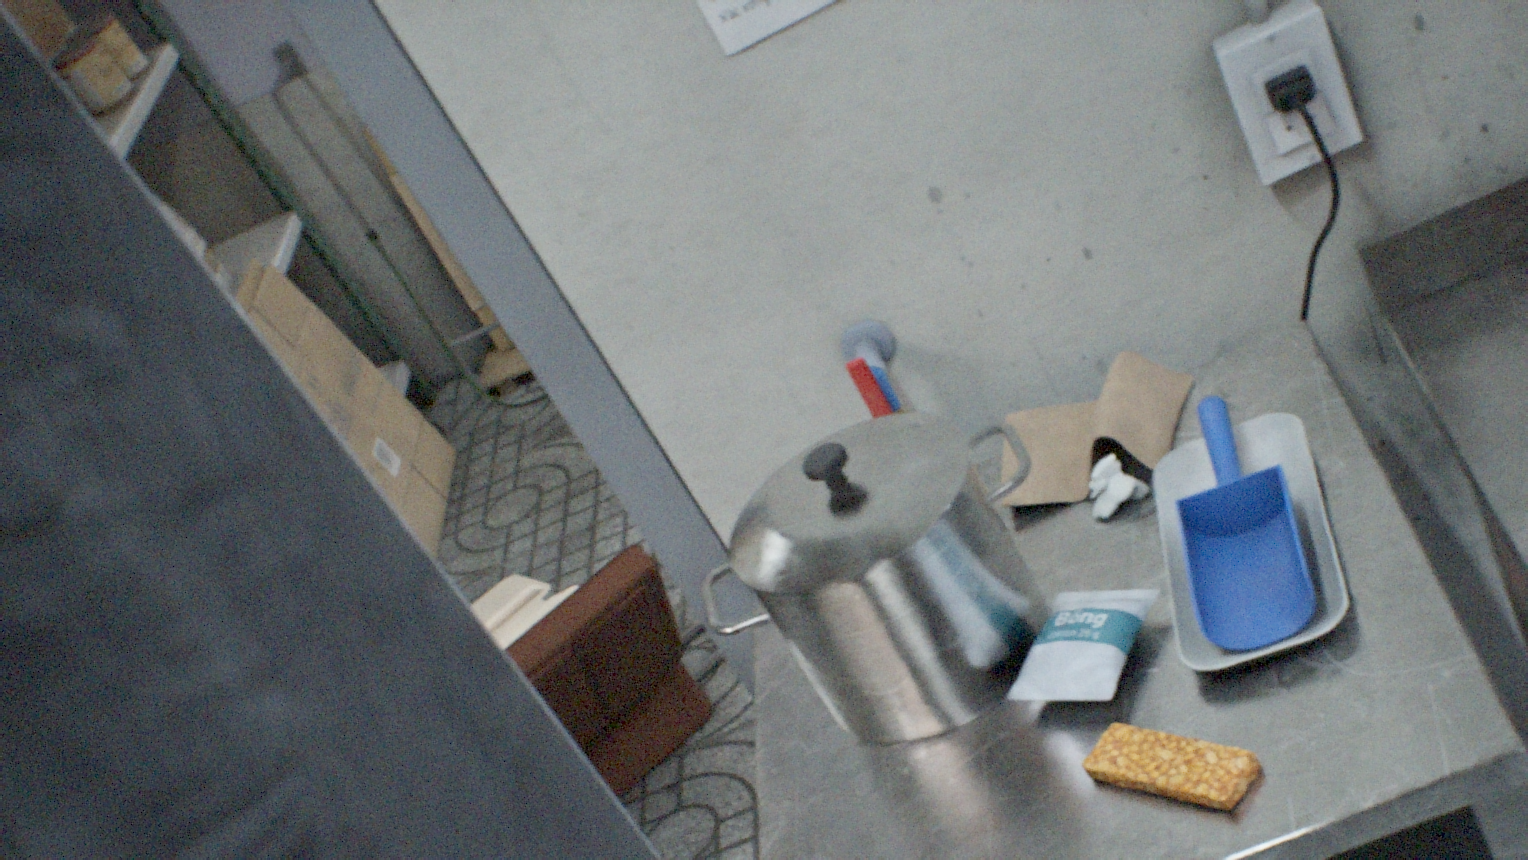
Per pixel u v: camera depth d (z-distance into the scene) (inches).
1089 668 55.28
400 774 34.61
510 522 158.95
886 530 54.23
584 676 113.34
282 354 154.74
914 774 56.80
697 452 70.33
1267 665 53.91
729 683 129.54
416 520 159.70
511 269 65.67
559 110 62.71
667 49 61.88
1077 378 69.95
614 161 63.82
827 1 61.35
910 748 57.74
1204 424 59.11
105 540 29.00
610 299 66.60
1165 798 51.81
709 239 65.65
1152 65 63.57
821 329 67.93
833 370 68.89
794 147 64.06
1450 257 66.76
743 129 63.57
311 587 34.16
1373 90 64.78
